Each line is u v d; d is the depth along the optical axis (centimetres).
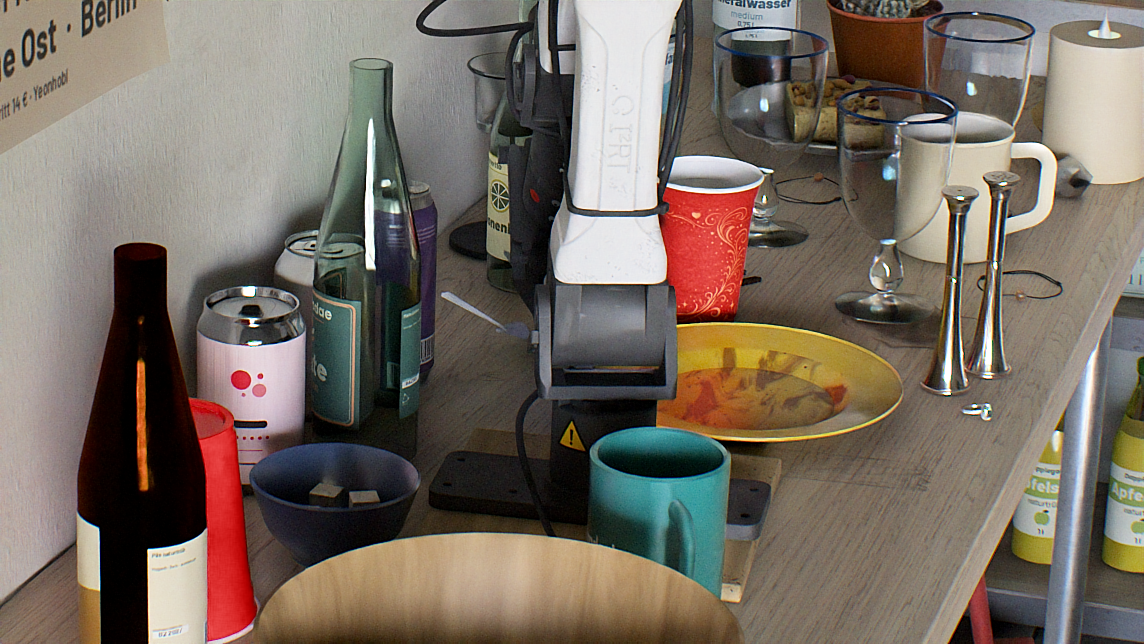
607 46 183.3
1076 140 260.0
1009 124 243.1
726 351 218.8
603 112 185.0
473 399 213.2
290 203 217.4
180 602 165.2
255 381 195.0
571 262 188.6
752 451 205.2
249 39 207.6
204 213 203.7
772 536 192.4
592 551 166.1
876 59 283.8
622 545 175.4
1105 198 256.7
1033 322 228.8
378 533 184.7
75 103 184.0
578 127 186.3
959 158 238.5
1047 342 224.9
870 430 208.9
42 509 185.8
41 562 186.4
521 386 215.6
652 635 163.9
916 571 187.6
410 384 200.5
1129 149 259.9
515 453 201.3
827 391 213.8
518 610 167.4
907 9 282.2
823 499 197.9
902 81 284.9
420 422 209.1
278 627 159.2
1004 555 404.8
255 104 209.7
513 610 167.5
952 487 199.8
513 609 167.5
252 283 212.6
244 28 206.6
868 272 238.9
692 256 224.1
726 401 211.9
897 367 220.0
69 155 184.4
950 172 238.9
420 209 211.6
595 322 190.0
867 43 283.5
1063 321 229.1
